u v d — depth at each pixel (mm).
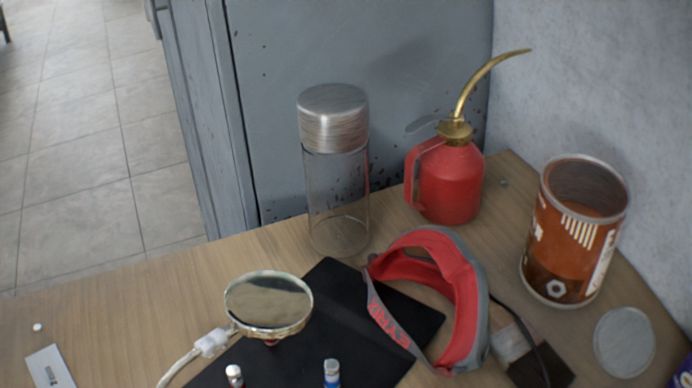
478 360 409
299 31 588
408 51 642
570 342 431
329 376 430
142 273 604
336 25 596
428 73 669
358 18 599
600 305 455
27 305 579
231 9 552
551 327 452
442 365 417
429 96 689
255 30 573
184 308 553
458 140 548
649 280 451
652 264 444
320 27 592
